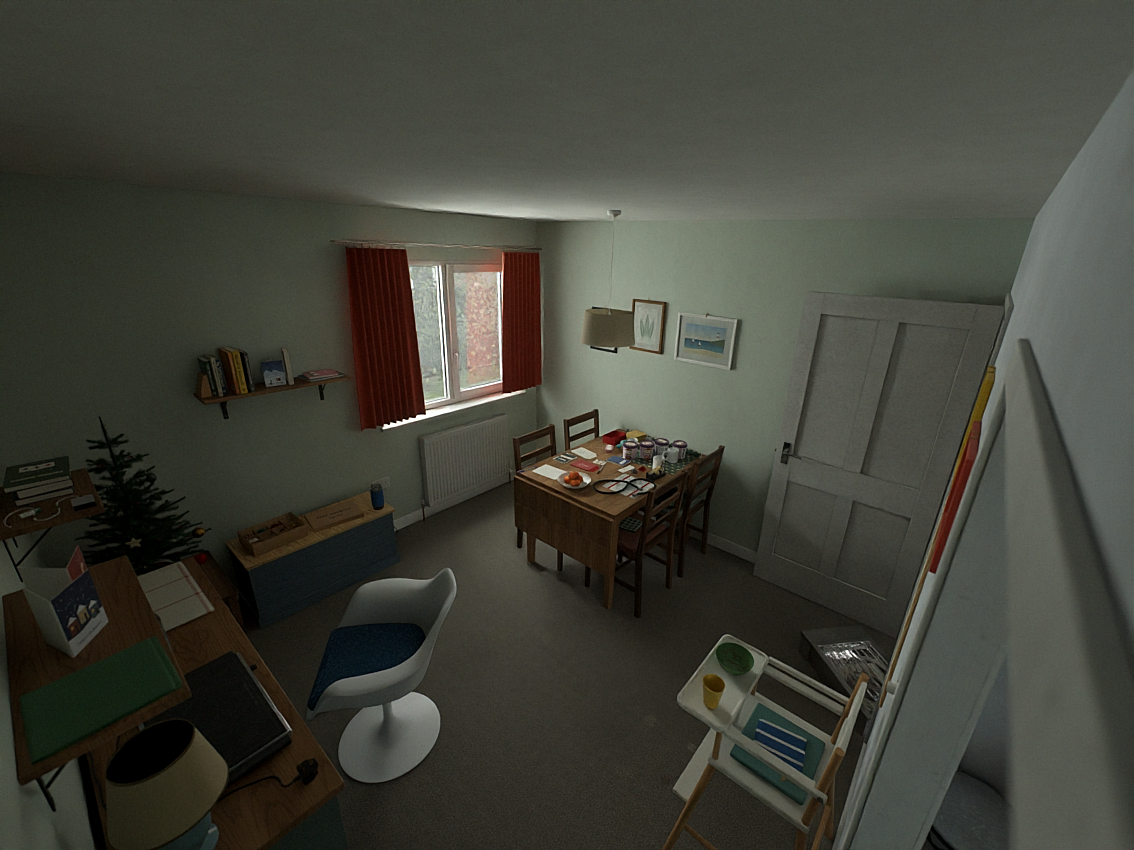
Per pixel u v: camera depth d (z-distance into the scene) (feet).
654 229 11.514
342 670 6.522
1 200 6.525
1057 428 1.163
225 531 9.632
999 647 2.783
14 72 2.335
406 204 9.471
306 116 2.961
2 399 6.965
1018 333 3.346
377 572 11.070
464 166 4.619
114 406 7.908
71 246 7.114
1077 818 0.380
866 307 8.619
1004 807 4.808
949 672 2.964
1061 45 1.631
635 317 12.438
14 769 2.607
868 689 8.281
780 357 10.337
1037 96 2.128
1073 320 1.409
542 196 7.044
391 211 10.606
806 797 5.078
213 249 8.393
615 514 9.191
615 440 12.358
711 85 2.147
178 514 8.954
